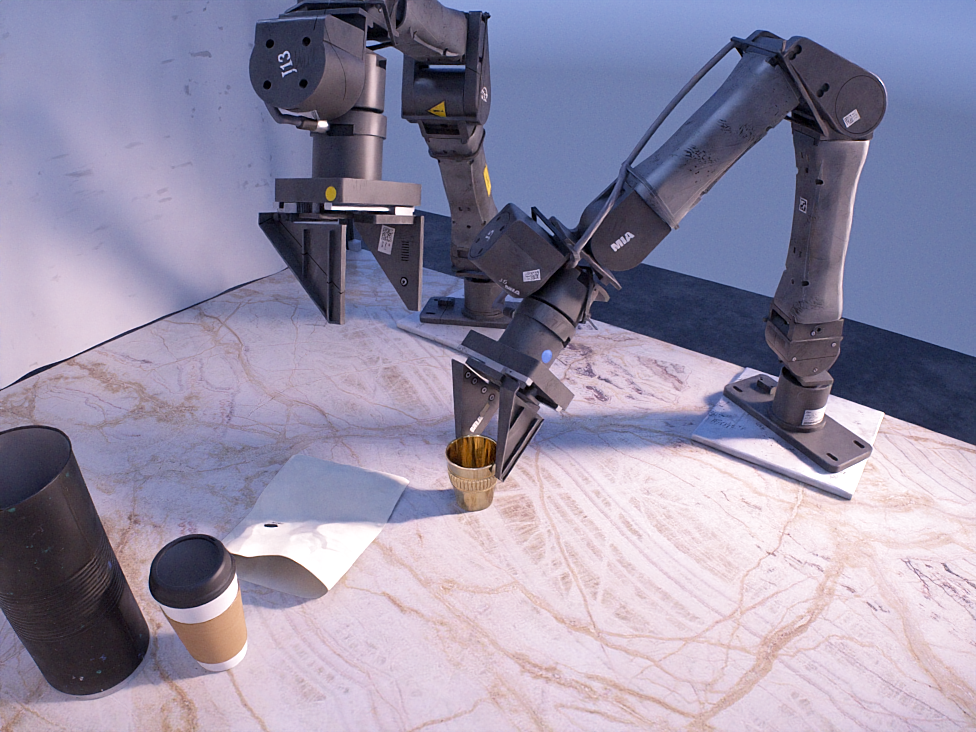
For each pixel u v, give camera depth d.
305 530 0.618
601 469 0.723
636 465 0.728
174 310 1.084
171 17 0.914
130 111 0.915
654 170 0.591
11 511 0.375
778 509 0.658
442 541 0.633
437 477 0.715
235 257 1.154
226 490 0.695
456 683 0.496
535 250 0.607
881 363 2.552
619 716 0.467
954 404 2.277
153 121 0.948
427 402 0.842
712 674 0.494
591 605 0.562
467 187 0.825
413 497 0.688
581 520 0.655
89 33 0.824
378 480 0.692
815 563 0.590
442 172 0.813
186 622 0.453
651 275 3.334
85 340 0.970
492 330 0.988
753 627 0.532
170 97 0.959
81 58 0.830
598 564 0.603
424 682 0.497
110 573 0.460
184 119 0.991
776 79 0.546
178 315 1.073
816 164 0.597
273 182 1.162
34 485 0.471
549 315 0.629
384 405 0.837
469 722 0.466
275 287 1.163
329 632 0.538
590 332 1.000
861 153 0.584
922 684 0.462
